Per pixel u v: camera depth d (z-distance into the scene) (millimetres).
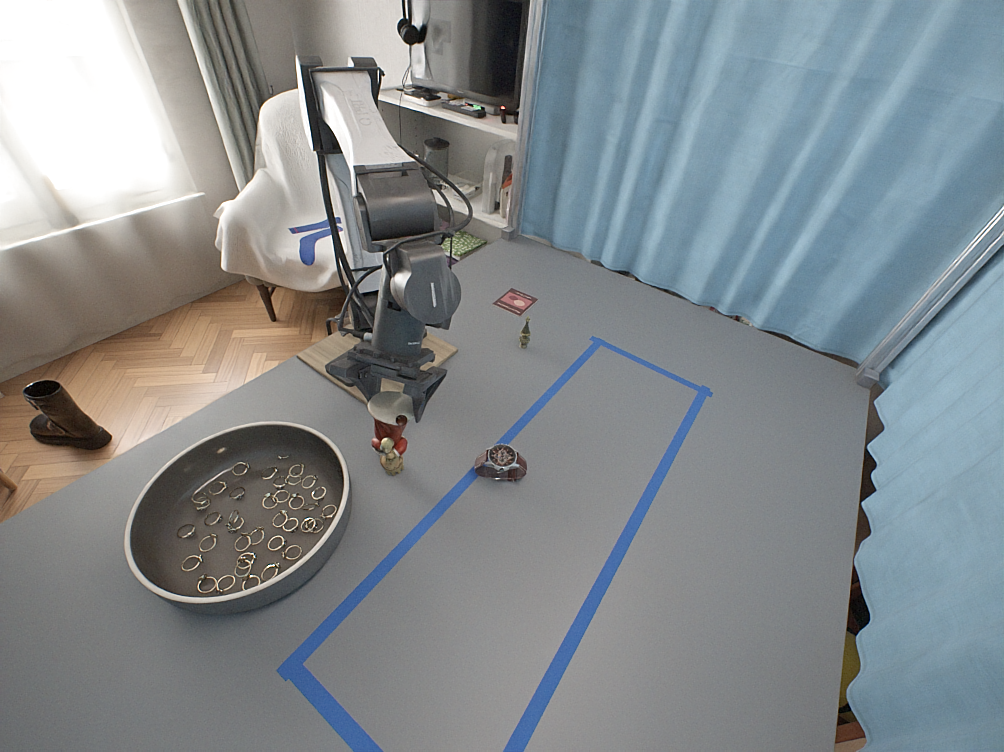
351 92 496
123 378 1927
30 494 1515
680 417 777
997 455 466
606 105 953
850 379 895
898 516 599
